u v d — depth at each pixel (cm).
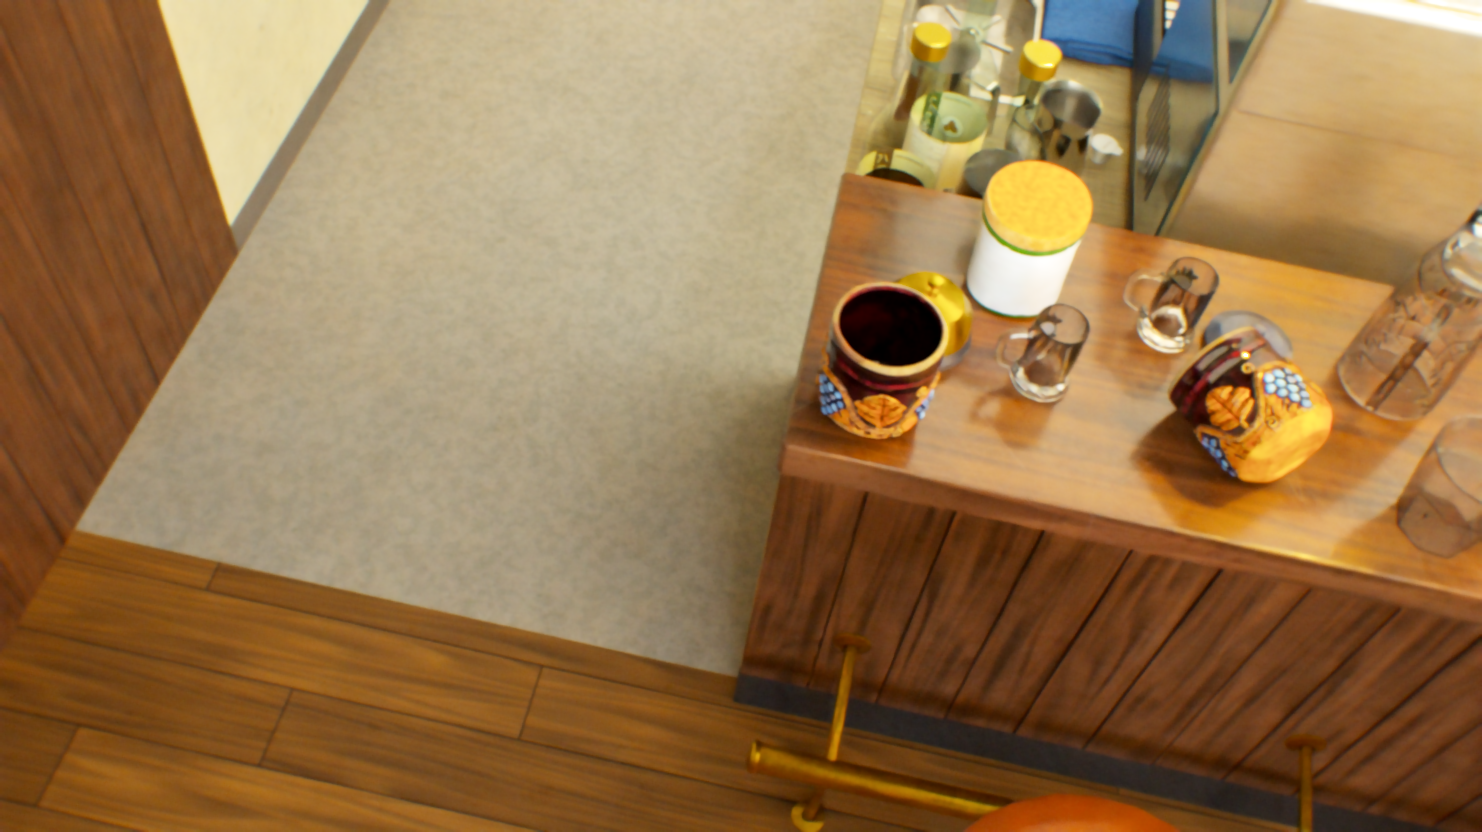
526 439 222.3
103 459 208.0
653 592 207.8
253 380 223.8
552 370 231.4
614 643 201.9
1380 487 102.8
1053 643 166.2
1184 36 129.3
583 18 288.7
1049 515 99.7
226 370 224.4
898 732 195.8
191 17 206.2
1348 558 98.6
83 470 202.9
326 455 216.5
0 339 175.3
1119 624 159.5
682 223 255.4
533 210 253.5
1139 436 103.4
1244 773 184.3
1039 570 153.6
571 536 212.2
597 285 244.0
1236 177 114.8
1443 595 98.2
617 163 263.3
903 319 99.6
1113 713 177.6
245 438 216.9
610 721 194.5
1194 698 170.2
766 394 233.0
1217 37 117.7
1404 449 105.3
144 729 186.8
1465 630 146.6
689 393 231.5
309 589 202.1
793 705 195.3
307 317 232.8
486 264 244.2
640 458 222.4
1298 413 95.1
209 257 228.7
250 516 208.5
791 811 189.3
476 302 238.7
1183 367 99.8
